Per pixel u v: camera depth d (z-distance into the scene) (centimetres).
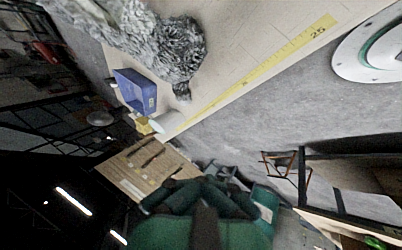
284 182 107.7
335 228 62.0
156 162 208.3
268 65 20.3
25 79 306.4
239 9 17.5
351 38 57.4
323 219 62.6
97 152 1641.1
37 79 354.6
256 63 21.1
